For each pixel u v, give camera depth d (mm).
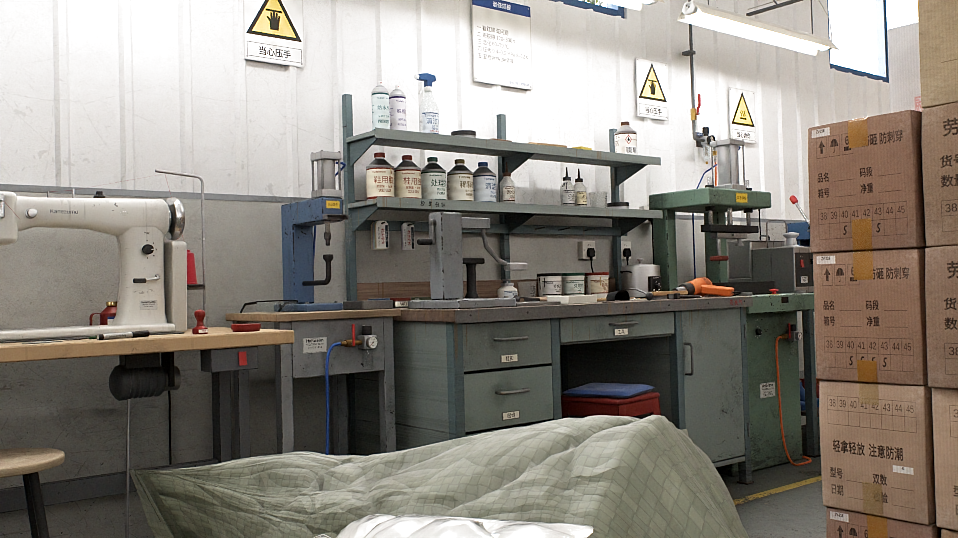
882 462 2077
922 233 2020
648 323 3472
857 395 2124
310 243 3126
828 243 2167
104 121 2920
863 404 2112
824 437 2191
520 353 3058
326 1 3450
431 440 2980
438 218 3048
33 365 2745
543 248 4084
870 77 6060
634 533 644
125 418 2909
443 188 3499
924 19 1995
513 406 3030
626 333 3388
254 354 2545
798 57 5455
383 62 3581
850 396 2138
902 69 2445
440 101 3773
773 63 5318
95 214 2506
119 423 2897
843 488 2154
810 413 4374
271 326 3239
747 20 4379
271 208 3256
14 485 2700
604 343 3877
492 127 3946
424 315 2986
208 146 3135
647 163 4161
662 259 4328
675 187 4686
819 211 2185
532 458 730
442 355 2929
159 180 3024
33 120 2787
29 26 2790
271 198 3256
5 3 2750
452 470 757
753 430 4069
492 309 2948
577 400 3351
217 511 904
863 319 2104
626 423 764
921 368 2004
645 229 4525
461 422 2887
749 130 5106
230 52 3199
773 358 4193
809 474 3983
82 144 2875
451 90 3811
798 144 5446
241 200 3183
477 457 757
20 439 2715
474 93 3889
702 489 703
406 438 3096
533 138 4071
